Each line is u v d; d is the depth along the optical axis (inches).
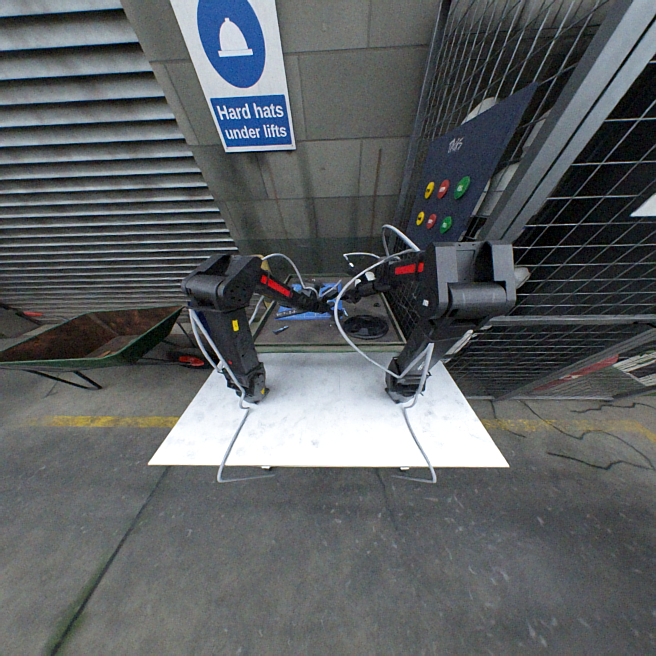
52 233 52.04
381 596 24.85
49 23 27.14
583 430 41.29
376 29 21.65
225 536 29.69
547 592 24.76
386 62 23.40
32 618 24.22
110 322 55.30
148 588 25.87
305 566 27.05
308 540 29.10
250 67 23.70
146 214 47.66
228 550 28.49
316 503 32.61
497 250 7.79
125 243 53.78
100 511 32.52
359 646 22.13
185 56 23.26
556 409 45.42
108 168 40.41
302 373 21.00
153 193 44.02
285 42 22.40
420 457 13.97
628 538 28.38
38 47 28.65
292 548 28.48
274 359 22.97
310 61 23.42
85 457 39.57
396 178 32.74
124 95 32.34
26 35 27.96
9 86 31.75
